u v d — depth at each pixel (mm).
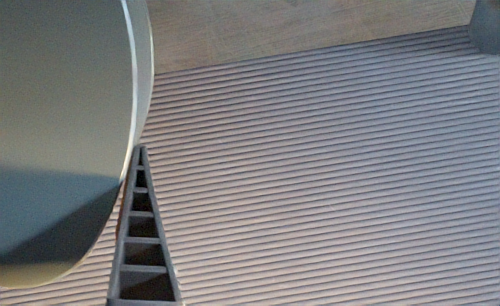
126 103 285
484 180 477
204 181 484
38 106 284
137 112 295
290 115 495
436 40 506
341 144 488
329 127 492
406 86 498
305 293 461
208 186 483
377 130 490
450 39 506
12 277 291
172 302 244
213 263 469
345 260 466
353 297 459
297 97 499
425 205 474
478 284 458
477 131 486
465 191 475
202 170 487
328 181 481
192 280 466
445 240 467
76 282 469
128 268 254
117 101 285
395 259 465
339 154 486
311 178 482
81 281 469
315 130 491
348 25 516
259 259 468
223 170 486
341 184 480
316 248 469
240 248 471
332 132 490
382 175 481
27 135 285
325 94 498
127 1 291
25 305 466
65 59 282
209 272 467
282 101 498
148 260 268
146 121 498
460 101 493
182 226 476
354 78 501
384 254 466
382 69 502
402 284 460
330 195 478
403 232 469
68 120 285
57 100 284
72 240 291
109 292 245
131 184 287
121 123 286
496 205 472
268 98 499
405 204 474
